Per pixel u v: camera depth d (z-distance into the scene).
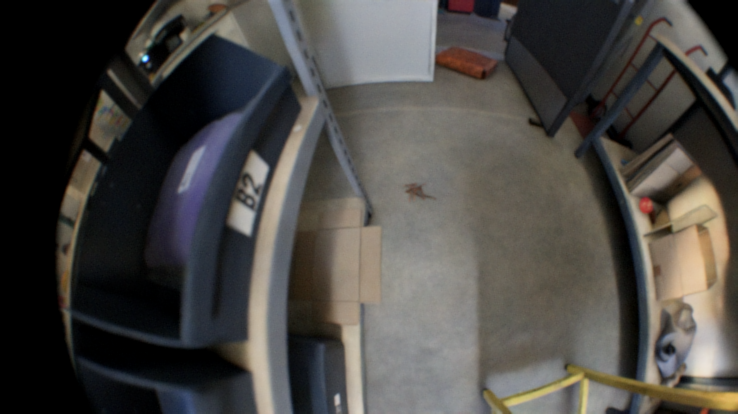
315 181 0.842
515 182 0.839
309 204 0.698
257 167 0.200
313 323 0.585
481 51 1.252
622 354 0.605
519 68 1.025
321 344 0.375
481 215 0.793
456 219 0.787
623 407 0.510
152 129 0.117
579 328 0.661
